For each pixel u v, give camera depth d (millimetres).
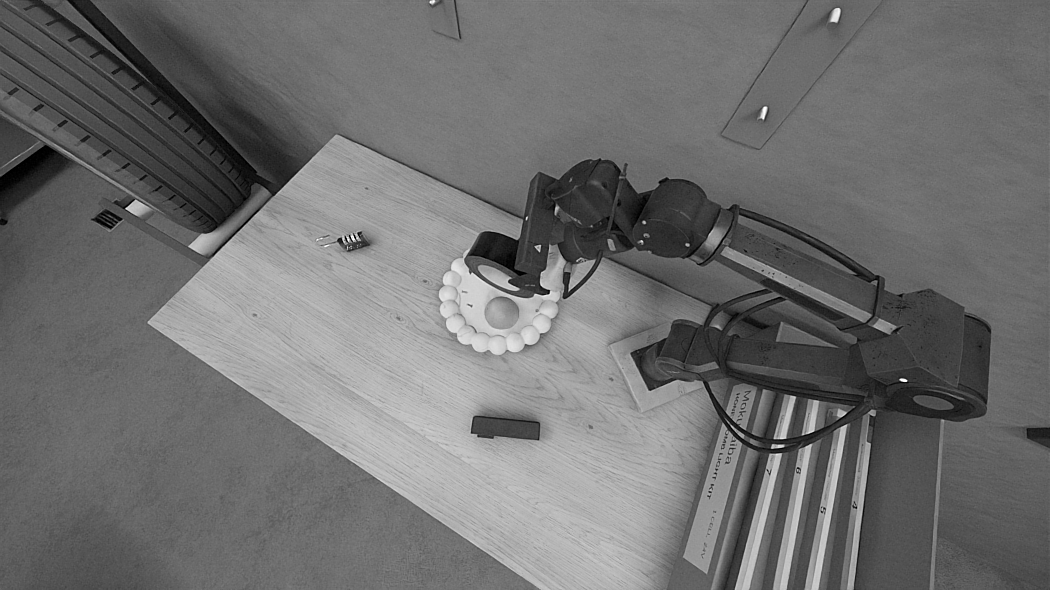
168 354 1526
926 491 536
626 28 411
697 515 589
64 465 1355
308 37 705
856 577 572
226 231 1180
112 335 1559
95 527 1276
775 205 505
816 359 426
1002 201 372
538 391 696
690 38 388
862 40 324
